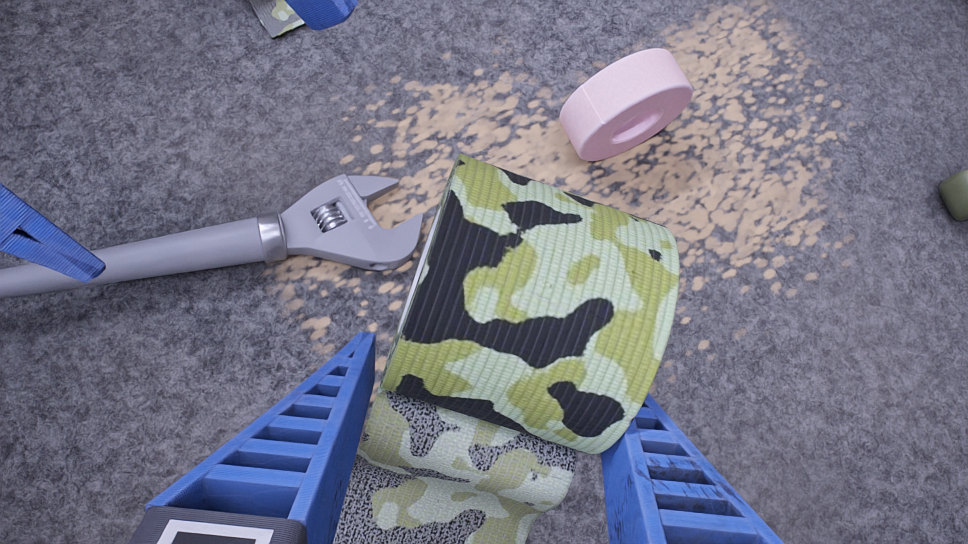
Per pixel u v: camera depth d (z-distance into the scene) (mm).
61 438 347
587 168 420
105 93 404
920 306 415
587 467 368
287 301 379
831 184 434
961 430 394
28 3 417
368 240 378
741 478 374
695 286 404
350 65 426
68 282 343
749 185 428
